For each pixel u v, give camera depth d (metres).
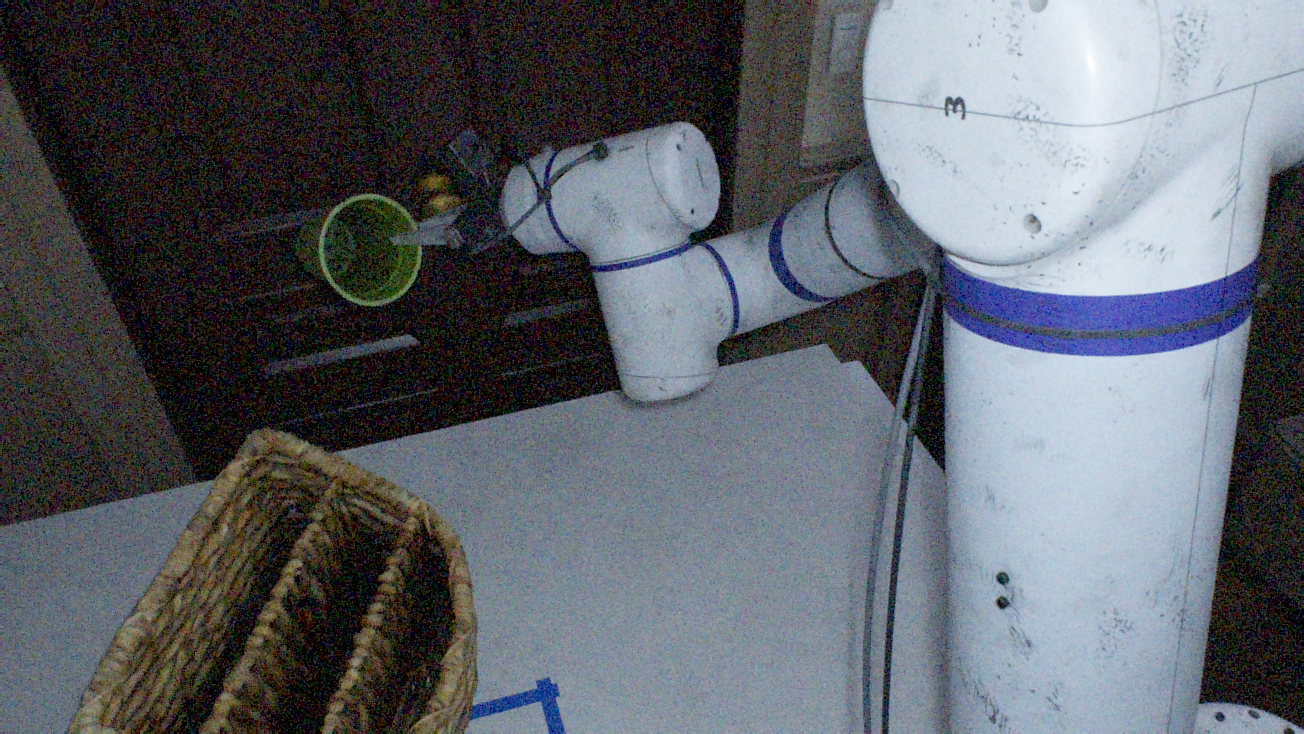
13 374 1.239
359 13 1.156
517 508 1.230
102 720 0.749
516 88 1.287
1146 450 0.401
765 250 0.895
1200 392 0.394
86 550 1.179
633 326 0.889
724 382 1.414
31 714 1.014
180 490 1.254
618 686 1.038
